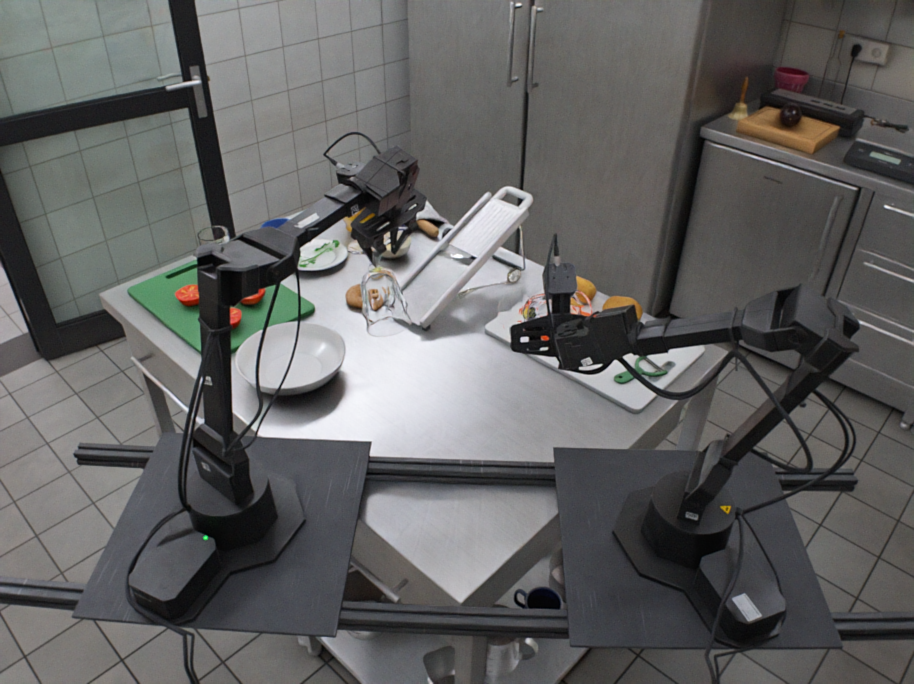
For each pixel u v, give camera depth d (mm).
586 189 3028
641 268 3007
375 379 1455
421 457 1280
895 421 2679
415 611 997
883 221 2380
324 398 1406
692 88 2538
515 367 1489
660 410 1385
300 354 1509
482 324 1613
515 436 1325
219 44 2959
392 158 1081
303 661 1901
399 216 1184
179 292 1636
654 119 2660
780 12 2844
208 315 918
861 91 2818
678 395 921
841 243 2533
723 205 2778
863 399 2784
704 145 2725
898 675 1848
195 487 1060
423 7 3208
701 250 2936
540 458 1280
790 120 2506
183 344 1544
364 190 1035
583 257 3204
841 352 796
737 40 2651
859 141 2419
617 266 3092
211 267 911
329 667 1889
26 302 2765
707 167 2755
